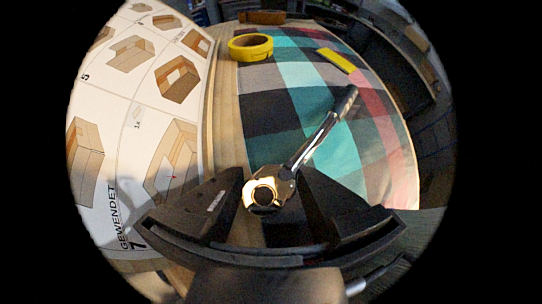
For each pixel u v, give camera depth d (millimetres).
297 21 324
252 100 165
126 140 55
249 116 156
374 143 137
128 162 53
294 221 112
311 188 73
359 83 180
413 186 97
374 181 118
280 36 244
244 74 185
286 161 101
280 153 138
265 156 138
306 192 81
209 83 161
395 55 623
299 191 102
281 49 214
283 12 248
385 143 135
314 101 162
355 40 1263
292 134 146
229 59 207
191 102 133
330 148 138
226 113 160
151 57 78
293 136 145
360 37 1102
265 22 279
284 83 175
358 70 198
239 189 98
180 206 54
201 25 915
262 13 245
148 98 79
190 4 692
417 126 648
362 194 114
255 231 110
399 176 113
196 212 52
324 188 71
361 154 133
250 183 95
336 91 170
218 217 52
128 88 56
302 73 184
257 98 166
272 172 99
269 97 166
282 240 104
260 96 167
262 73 185
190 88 136
